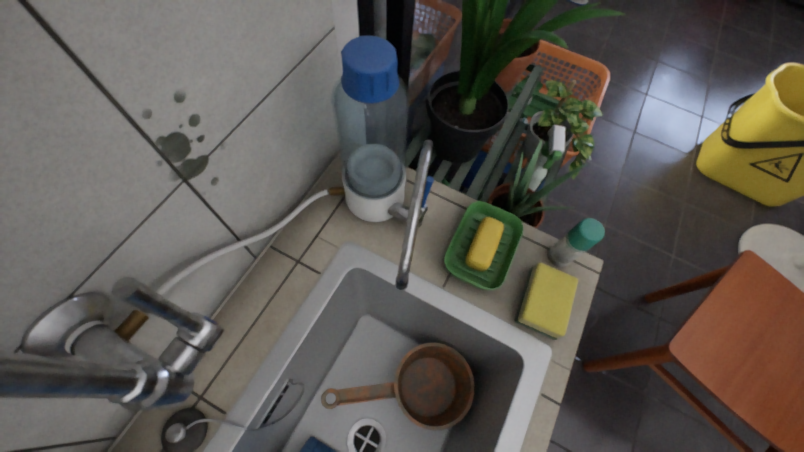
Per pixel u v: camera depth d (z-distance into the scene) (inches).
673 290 50.10
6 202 8.32
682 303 56.34
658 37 83.98
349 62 12.67
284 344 18.20
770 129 55.31
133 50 9.30
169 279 13.39
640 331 53.99
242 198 16.33
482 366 24.62
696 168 68.05
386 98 13.73
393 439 25.20
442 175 28.45
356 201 19.70
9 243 8.76
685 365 34.53
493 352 21.15
